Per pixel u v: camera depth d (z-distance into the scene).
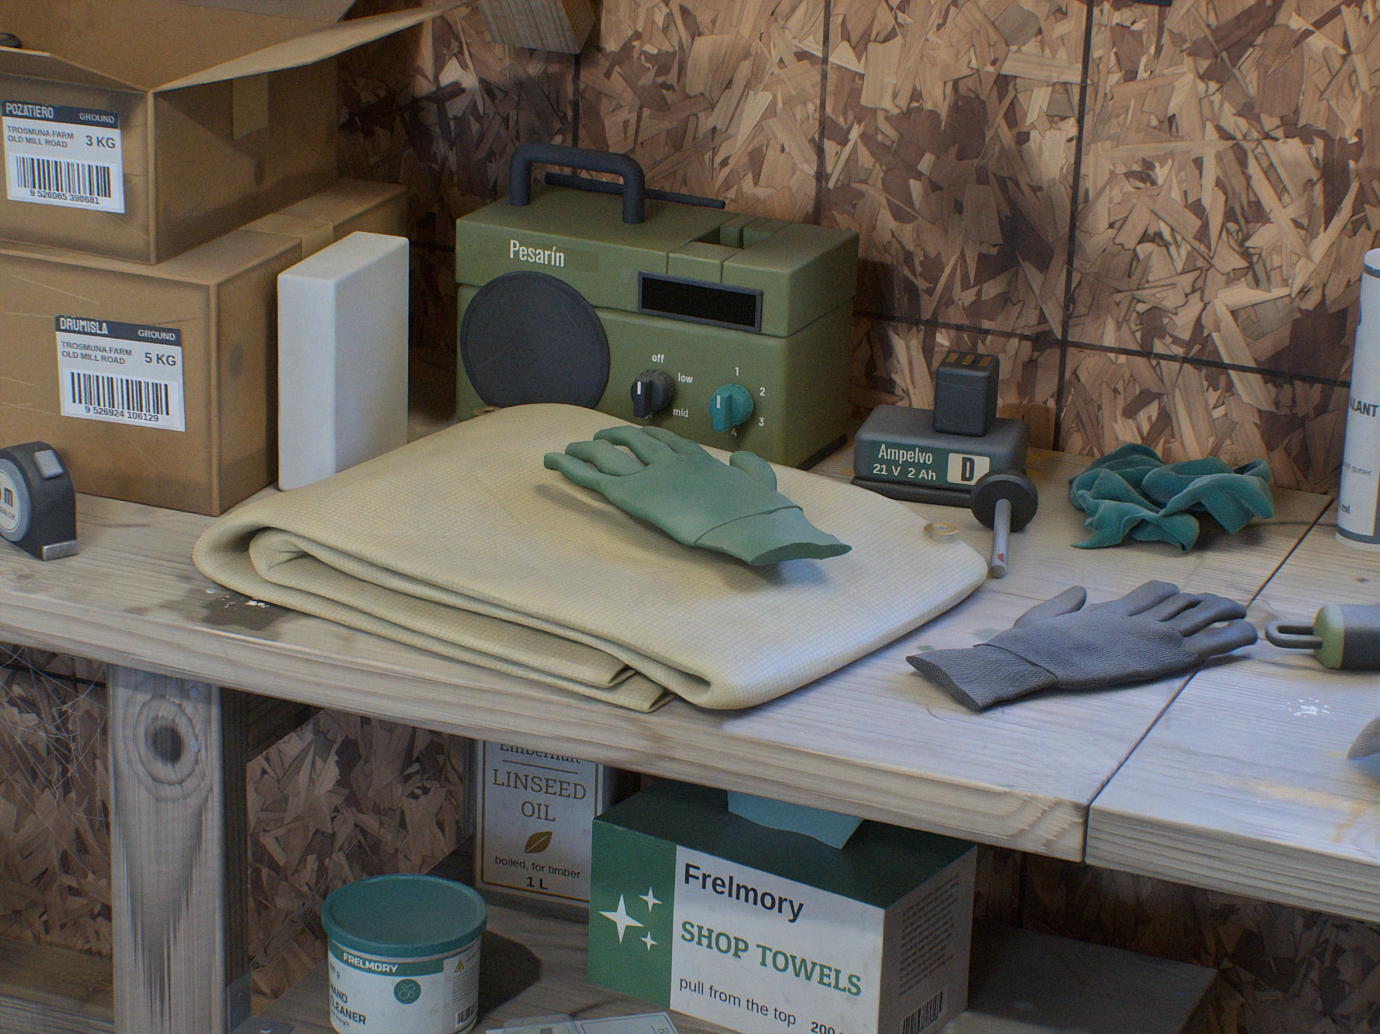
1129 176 2.633
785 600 2.286
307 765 3.093
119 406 2.515
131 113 2.454
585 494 2.435
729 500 2.351
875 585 2.343
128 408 2.512
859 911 2.413
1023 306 2.698
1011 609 2.401
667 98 2.761
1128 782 2.139
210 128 2.522
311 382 2.534
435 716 2.270
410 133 2.860
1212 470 2.572
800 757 2.174
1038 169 2.659
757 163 2.748
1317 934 2.763
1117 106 2.620
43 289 2.510
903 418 2.621
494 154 2.836
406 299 2.627
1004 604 2.409
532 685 2.249
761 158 2.745
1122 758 2.175
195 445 2.503
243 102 2.556
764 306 2.560
